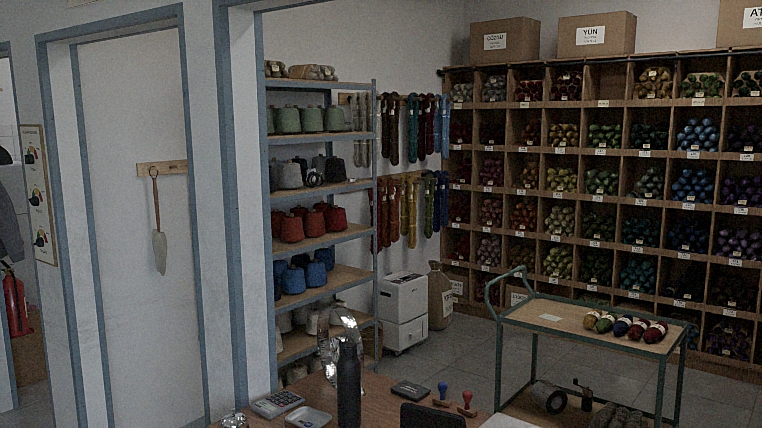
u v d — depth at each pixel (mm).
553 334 2744
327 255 3757
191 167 1745
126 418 2931
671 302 4013
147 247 2921
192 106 1698
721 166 3769
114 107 2710
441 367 4073
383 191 4137
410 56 4525
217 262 1735
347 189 3460
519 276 4721
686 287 3992
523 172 4618
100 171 2690
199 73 1653
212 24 1583
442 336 4638
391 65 4346
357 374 1609
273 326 1838
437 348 4402
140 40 2775
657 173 4158
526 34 4461
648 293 4157
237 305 1713
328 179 3475
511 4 4795
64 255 2457
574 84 4280
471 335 4654
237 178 1665
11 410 3524
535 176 4569
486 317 5012
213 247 1737
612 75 4369
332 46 3822
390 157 4066
